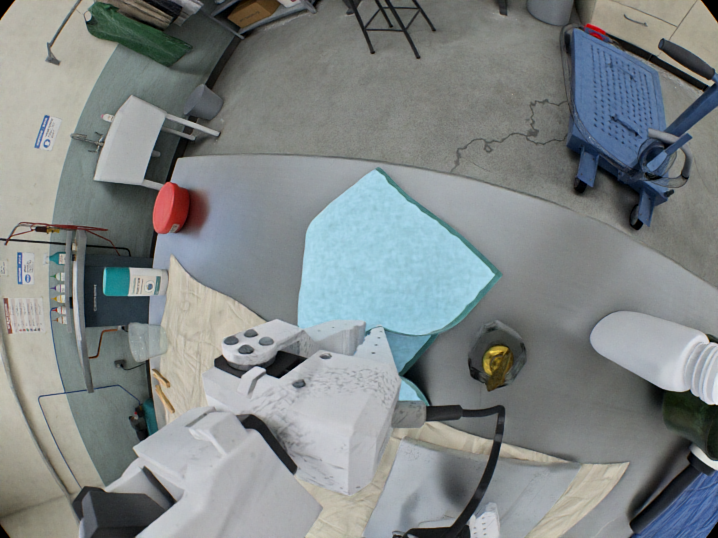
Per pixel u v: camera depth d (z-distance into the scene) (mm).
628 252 132
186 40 1319
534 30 775
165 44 980
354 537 221
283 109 1428
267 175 276
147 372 2062
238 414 74
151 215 1848
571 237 157
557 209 162
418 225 200
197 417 69
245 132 1560
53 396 917
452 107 1023
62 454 820
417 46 1081
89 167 1120
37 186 701
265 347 95
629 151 535
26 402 606
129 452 1712
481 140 976
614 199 714
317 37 1369
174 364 361
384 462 212
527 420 164
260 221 276
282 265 262
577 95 616
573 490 125
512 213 178
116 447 1547
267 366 94
